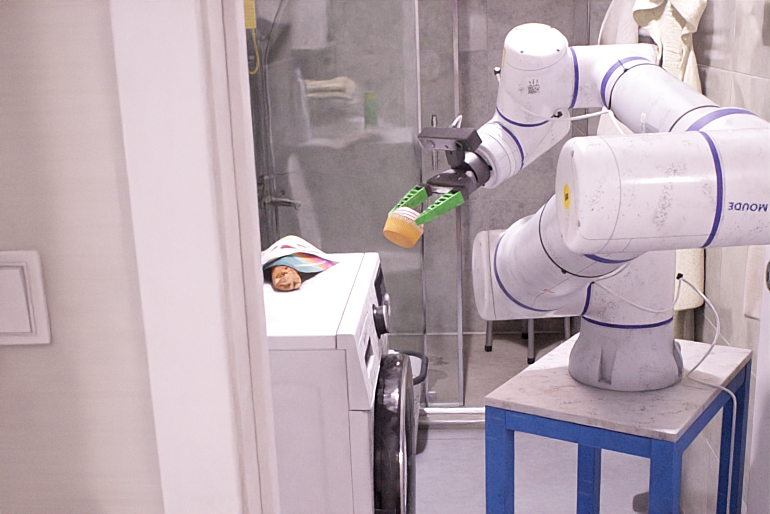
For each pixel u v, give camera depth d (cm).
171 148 78.8
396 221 160.7
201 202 79.9
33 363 86.7
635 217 108.7
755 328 210.7
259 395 90.9
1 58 79.4
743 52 215.9
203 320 82.7
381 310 202.9
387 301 227.4
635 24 286.4
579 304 170.5
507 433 173.5
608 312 171.9
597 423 162.0
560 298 159.7
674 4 239.2
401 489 188.5
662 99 136.8
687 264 249.9
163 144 78.8
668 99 135.6
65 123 80.5
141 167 79.4
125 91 77.8
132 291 84.1
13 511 91.1
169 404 85.1
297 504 183.5
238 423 86.5
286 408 178.2
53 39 78.6
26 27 78.5
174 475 87.0
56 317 85.3
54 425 88.2
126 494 89.6
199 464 86.5
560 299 160.0
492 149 166.9
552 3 396.8
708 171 108.3
